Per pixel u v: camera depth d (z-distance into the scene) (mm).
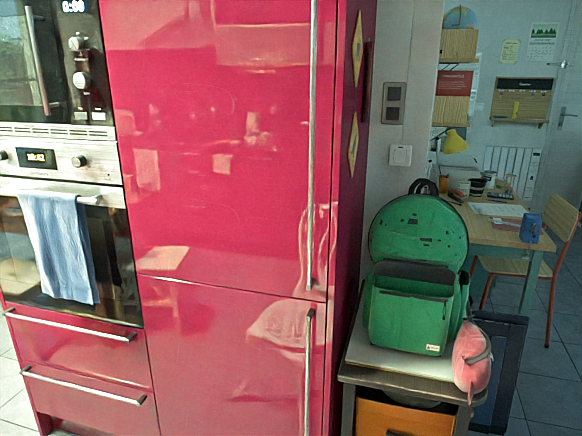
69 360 1499
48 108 1101
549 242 1856
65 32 1058
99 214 1227
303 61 916
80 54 1067
